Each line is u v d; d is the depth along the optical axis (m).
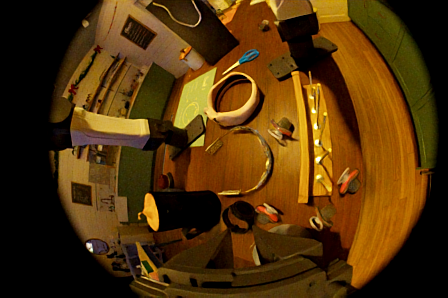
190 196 0.227
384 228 0.386
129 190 1.639
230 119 0.282
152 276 0.435
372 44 0.787
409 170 0.403
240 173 0.271
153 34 1.520
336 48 0.214
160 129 0.280
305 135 0.170
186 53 0.430
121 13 0.793
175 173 0.390
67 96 0.713
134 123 0.226
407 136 0.483
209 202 0.250
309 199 0.187
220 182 0.290
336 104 0.206
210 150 0.307
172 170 0.404
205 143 0.350
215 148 0.327
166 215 0.153
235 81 0.353
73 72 0.705
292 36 0.178
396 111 0.594
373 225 0.474
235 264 0.935
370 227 0.484
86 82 1.118
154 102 2.385
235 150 0.295
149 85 2.238
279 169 0.233
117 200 1.323
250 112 0.280
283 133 0.228
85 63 0.966
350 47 0.970
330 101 0.214
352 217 0.132
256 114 0.294
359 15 0.670
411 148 0.432
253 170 0.259
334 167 0.182
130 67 2.120
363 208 0.599
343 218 0.141
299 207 0.191
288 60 0.275
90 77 1.189
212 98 0.338
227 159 0.299
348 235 0.121
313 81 0.244
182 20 0.264
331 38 1.131
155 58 2.160
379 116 0.709
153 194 0.164
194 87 0.473
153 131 0.263
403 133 0.519
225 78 0.334
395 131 0.582
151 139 0.254
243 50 0.398
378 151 0.662
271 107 0.280
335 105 0.207
